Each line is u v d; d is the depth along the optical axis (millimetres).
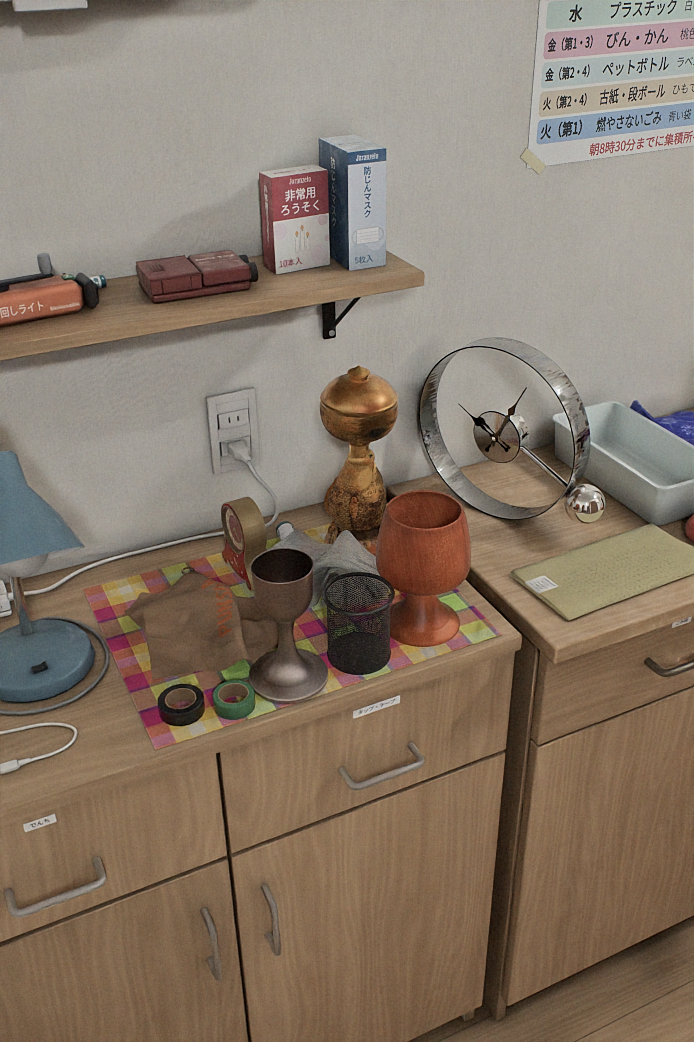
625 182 1616
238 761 1242
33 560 1051
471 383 1672
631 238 1675
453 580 1273
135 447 1458
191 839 1271
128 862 1242
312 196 1301
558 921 1733
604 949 1857
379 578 1290
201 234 1351
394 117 1392
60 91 1194
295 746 1274
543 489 1674
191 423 1479
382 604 1305
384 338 1556
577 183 1576
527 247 1592
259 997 1494
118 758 1167
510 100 1458
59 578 1475
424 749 1389
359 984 1595
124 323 1185
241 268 1258
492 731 1437
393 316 1544
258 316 1445
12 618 1395
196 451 1505
